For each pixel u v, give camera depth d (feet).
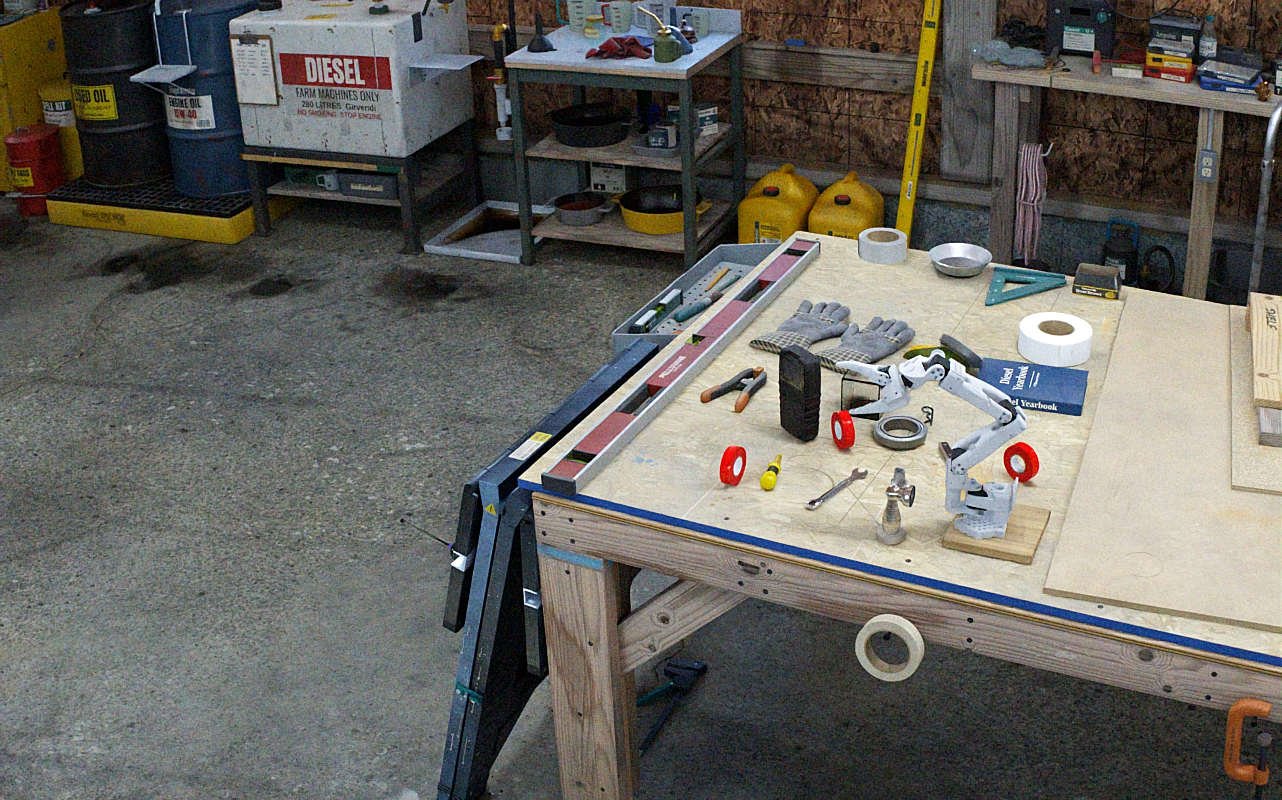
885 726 11.359
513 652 10.040
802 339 10.128
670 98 20.502
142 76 20.505
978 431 7.879
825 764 11.014
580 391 9.981
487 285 19.343
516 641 9.994
